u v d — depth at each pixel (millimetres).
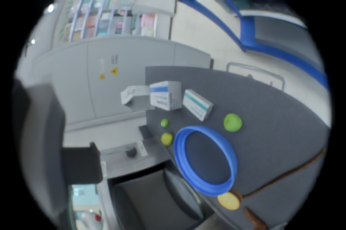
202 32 936
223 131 145
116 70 513
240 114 113
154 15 1133
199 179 205
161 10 1034
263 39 271
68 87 345
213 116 161
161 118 373
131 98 340
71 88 364
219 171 152
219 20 293
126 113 694
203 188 177
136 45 500
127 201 277
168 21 1304
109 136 491
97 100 521
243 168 108
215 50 890
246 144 107
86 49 322
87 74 406
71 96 383
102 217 95
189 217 255
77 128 464
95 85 472
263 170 74
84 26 624
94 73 434
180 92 228
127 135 528
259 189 67
